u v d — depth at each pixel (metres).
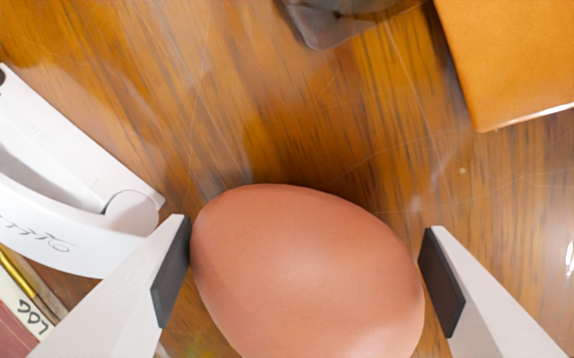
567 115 0.097
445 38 0.095
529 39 0.081
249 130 0.125
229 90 0.118
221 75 0.115
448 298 0.089
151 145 0.137
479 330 0.075
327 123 0.117
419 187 0.123
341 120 0.116
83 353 0.061
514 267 0.133
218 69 0.114
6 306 0.229
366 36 0.099
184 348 0.225
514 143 0.106
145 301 0.081
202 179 0.141
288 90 0.114
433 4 0.090
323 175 0.128
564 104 0.088
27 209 0.113
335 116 0.115
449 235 0.106
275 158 0.129
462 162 0.114
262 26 0.104
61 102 0.135
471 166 0.114
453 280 0.090
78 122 0.139
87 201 0.134
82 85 0.128
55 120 0.134
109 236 0.127
